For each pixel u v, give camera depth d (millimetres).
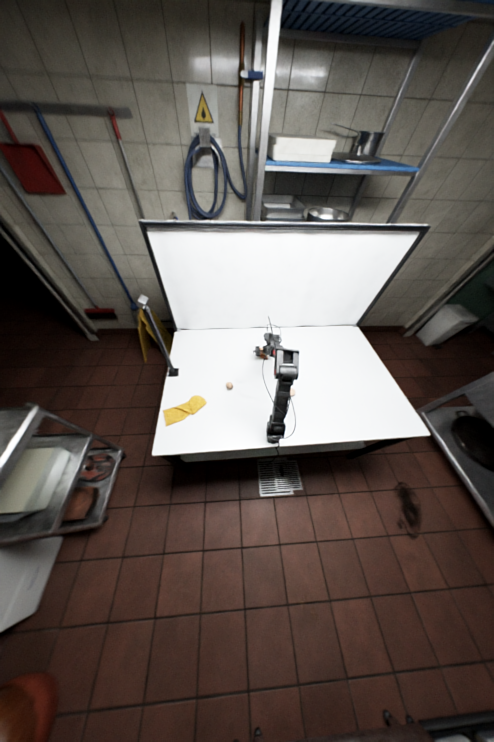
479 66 668
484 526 1278
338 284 1116
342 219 1199
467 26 854
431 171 1240
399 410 990
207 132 980
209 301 1144
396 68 930
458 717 849
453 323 2015
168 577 1088
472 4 584
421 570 1140
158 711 843
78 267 1611
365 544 1202
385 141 1122
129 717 832
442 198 1359
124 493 1319
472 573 1140
